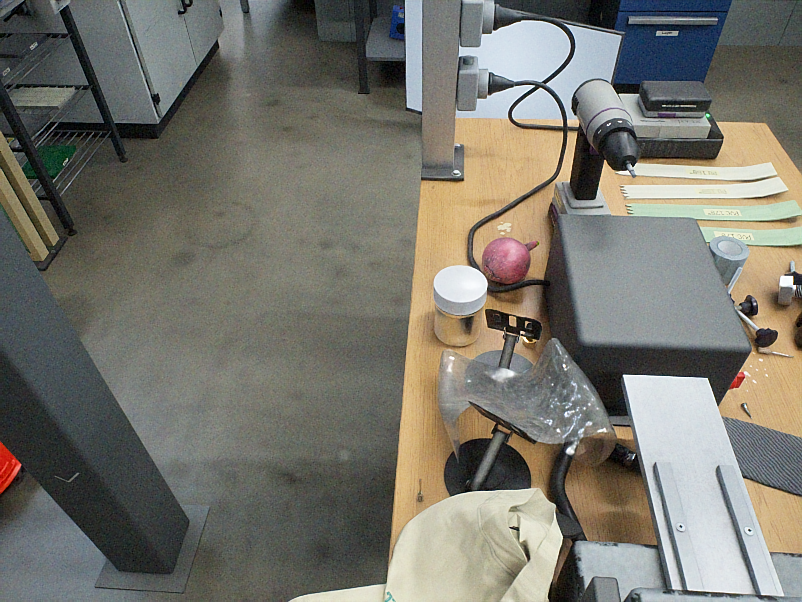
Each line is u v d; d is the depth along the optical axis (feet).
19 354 2.976
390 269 7.339
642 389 2.115
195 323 6.772
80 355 3.483
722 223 3.351
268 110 10.172
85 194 8.560
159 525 4.569
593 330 2.246
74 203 8.413
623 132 2.608
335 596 1.991
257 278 7.271
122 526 4.223
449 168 3.732
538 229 3.344
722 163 3.765
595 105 2.755
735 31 11.456
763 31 11.422
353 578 4.801
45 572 4.879
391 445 5.636
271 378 6.211
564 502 2.131
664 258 2.518
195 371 6.293
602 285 2.412
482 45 8.247
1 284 2.837
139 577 4.821
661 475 1.856
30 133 7.278
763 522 2.162
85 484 3.800
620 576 1.713
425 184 3.666
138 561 4.675
